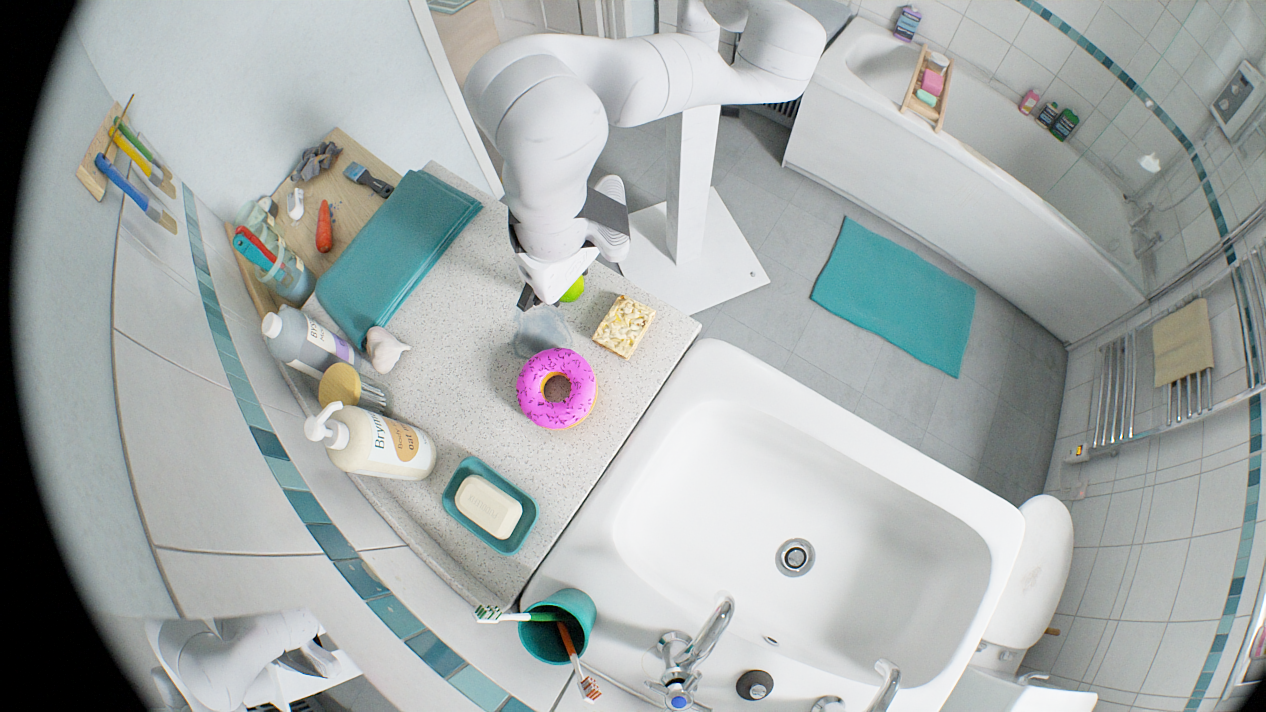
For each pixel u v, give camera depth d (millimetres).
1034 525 778
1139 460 787
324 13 601
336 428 307
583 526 450
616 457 492
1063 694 336
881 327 1507
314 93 712
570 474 476
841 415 526
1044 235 1223
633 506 519
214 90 422
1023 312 1588
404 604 267
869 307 1544
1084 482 1008
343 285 542
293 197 666
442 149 1266
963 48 1417
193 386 207
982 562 448
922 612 483
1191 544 391
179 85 315
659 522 572
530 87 208
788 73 403
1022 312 1588
